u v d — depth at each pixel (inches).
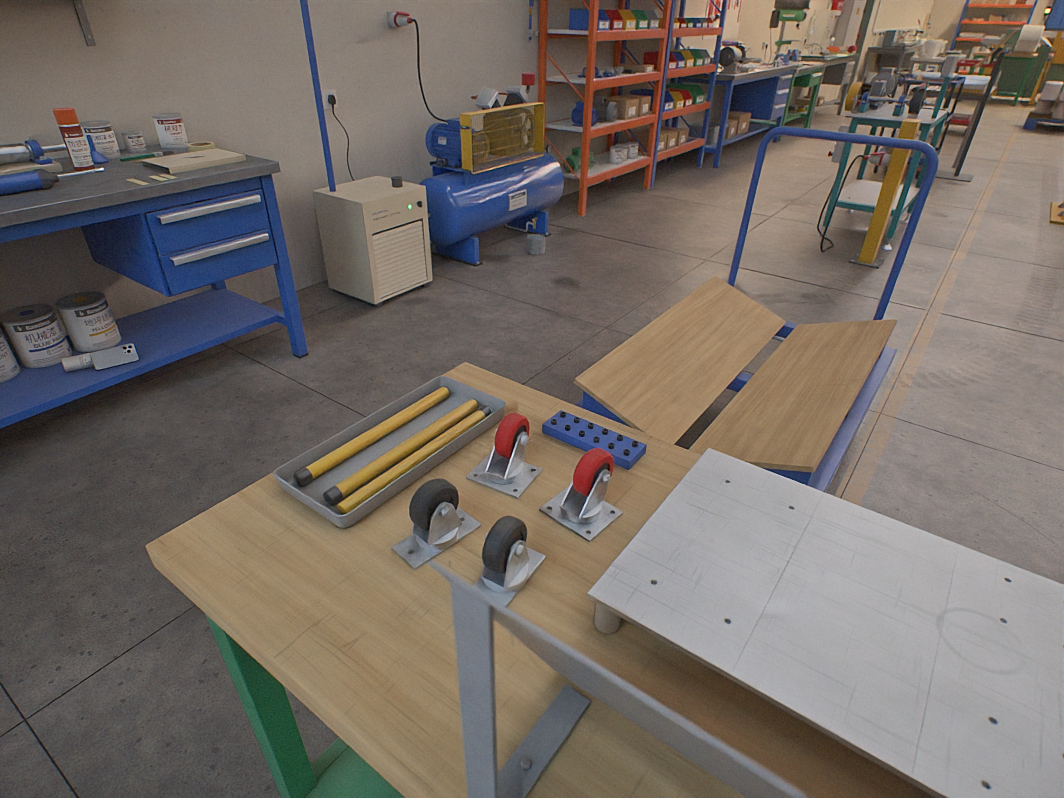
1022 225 187.88
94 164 90.89
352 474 33.45
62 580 67.91
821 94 423.54
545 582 28.41
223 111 112.38
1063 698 21.68
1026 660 22.94
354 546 30.15
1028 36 417.73
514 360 111.66
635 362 82.27
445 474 34.88
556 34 176.59
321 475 34.41
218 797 49.57
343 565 29.11
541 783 21.04
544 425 38.05
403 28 137.20
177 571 28.67
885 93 172.87
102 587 67.17
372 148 141.24
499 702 23.48
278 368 108.06
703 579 26.00
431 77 148.07
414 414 38.93
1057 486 83.77
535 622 26.56
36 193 76.97
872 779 21.30
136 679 58.11
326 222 126.68
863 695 21.68
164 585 67.52
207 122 110.80
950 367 111.64
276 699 37.23
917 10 593.51
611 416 77.92
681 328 91.53
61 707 55.71
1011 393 104.24
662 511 29.50
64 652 60.41
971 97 250.06
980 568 26.73
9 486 80.91
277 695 37.18
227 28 108.27
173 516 76.60
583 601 27.53
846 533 28.41
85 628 62.76
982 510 79.51
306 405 98.21
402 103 143.78
